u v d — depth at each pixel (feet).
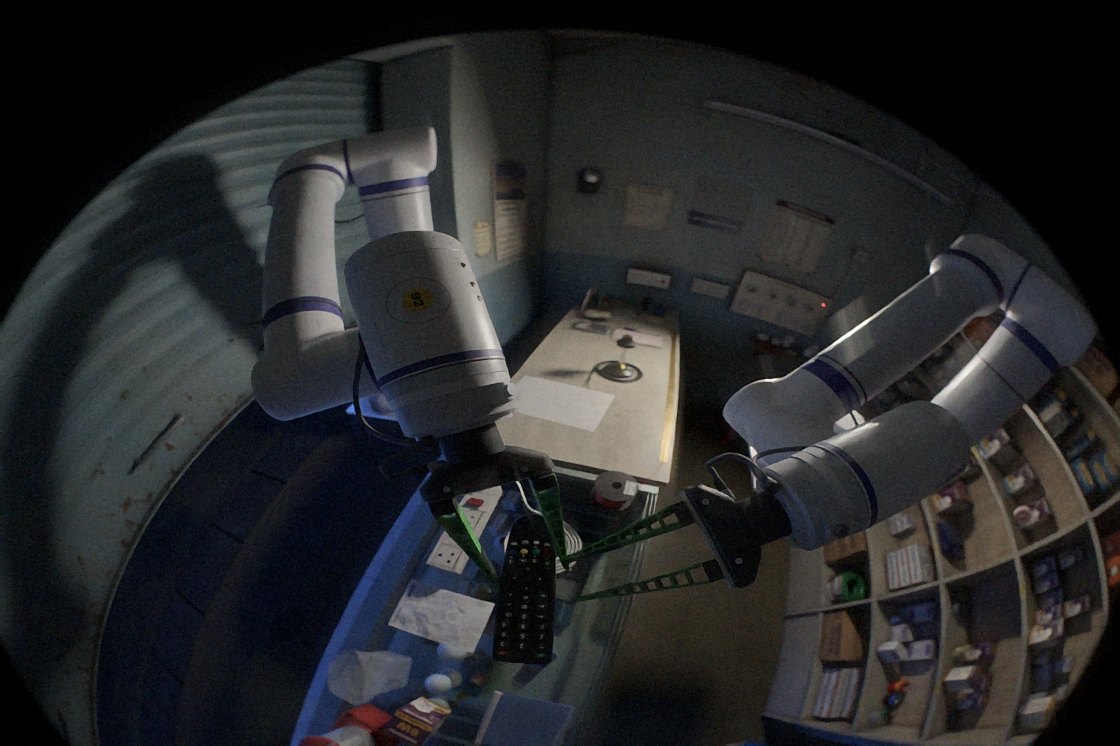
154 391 1.107
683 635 4.269
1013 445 1.180
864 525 0.580
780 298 3.776
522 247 3.567
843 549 3.667
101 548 0.828
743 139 1.262
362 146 0.554
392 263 0.507
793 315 3.969
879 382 0.821
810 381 0.961
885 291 2.708
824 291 3.354
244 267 1.235
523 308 4.771
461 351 0.632
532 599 0.958
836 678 2.622
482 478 0.834
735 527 0.739
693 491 0.832
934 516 2.194
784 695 3.196
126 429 0.972
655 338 3.954
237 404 1.851
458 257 0.583
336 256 1.954
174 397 1.273
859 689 2.302
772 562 4.992
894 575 2.663
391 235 0.477
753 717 3.291
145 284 0.598
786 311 3.957
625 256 4.076
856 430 0.627
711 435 6.825
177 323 1.020
